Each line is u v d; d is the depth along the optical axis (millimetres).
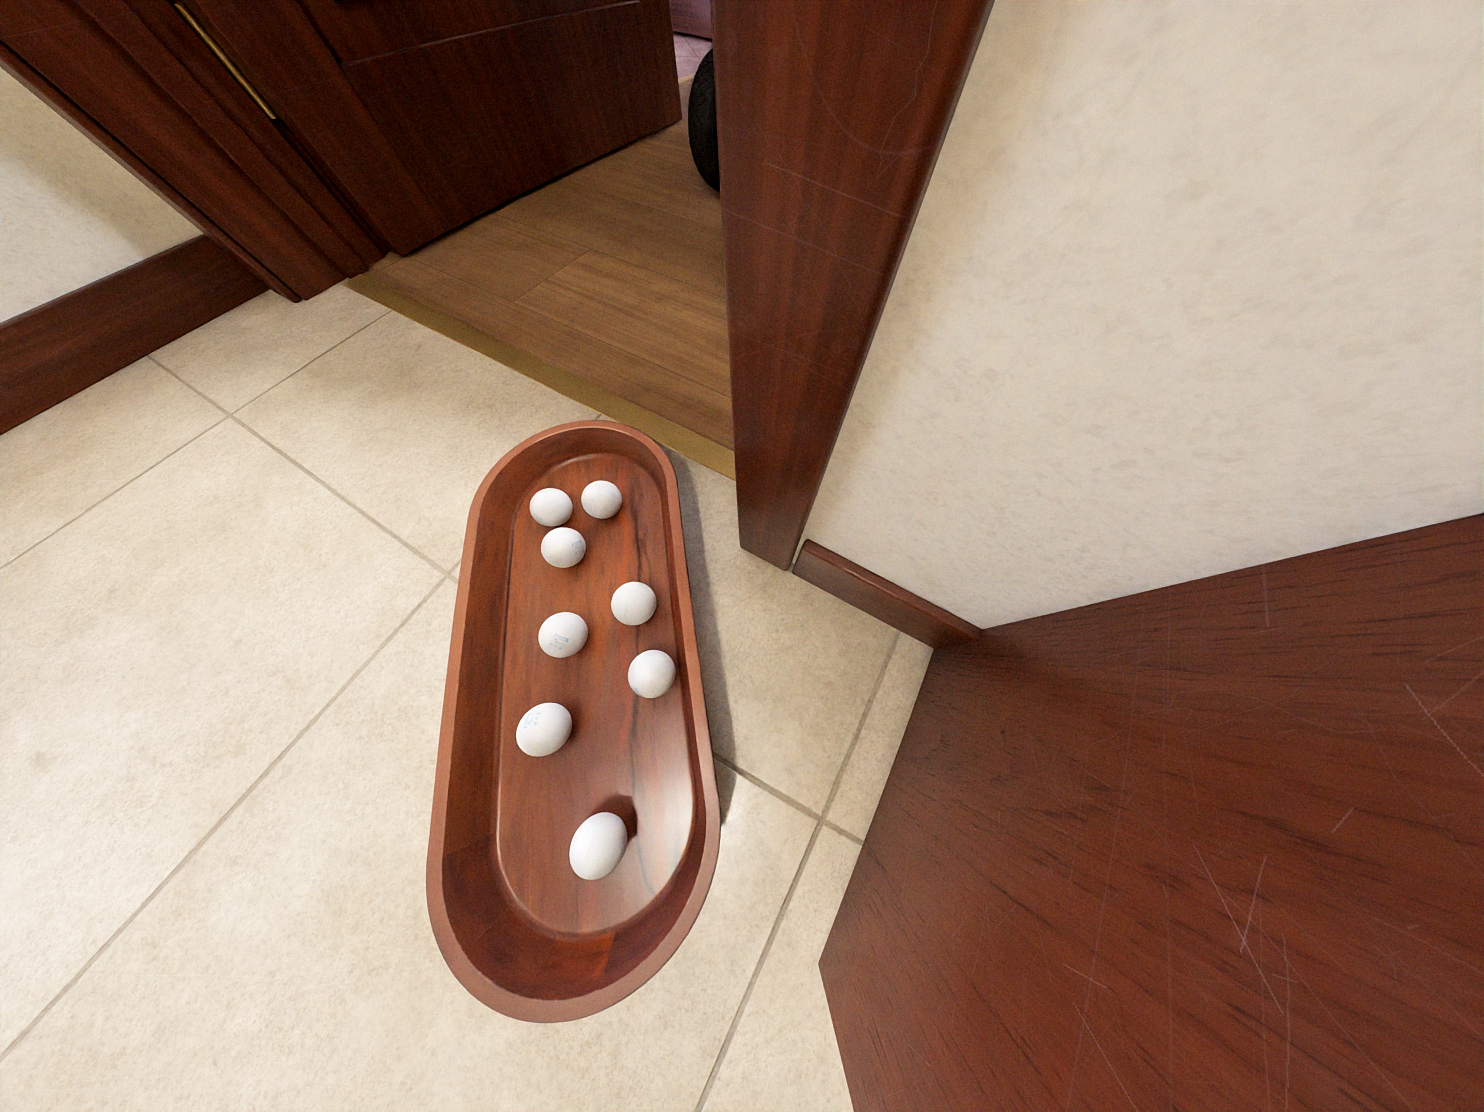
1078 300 88
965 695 257
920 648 350
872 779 300
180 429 396
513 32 524
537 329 503
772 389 157
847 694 328
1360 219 57
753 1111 211
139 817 246
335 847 251
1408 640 79
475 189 590
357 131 445
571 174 716
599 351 491
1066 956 114
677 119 856
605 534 343
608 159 756
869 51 62
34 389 381
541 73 582
